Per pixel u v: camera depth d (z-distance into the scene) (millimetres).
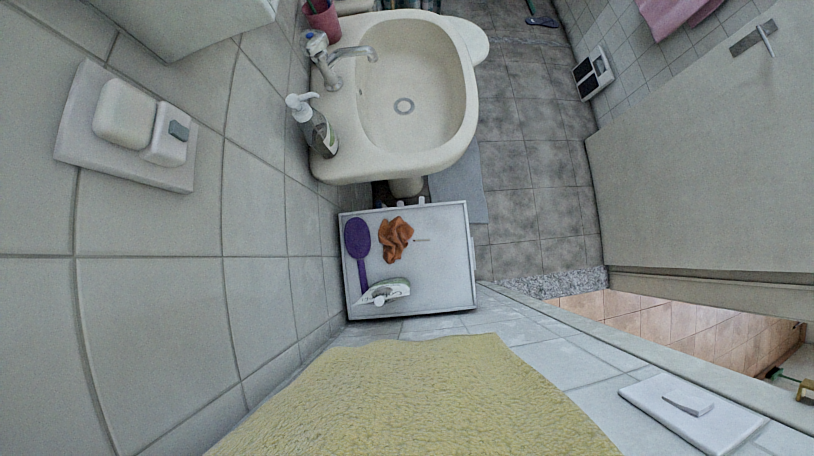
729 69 403
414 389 163
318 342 457
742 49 333
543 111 1307
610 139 1073
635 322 1264
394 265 646
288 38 381
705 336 1253
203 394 174
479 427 120
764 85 313
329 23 433
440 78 612
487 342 253
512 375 175
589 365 268
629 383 207
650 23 662
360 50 398
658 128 768
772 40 235
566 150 1297
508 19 1335
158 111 125
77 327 81
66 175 78
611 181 1127
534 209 1285
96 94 84
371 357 223
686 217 712
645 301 1268
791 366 1036
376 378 173
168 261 164
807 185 262
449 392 157
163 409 129
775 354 1231
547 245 1277
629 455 121
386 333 531
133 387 110
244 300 264
